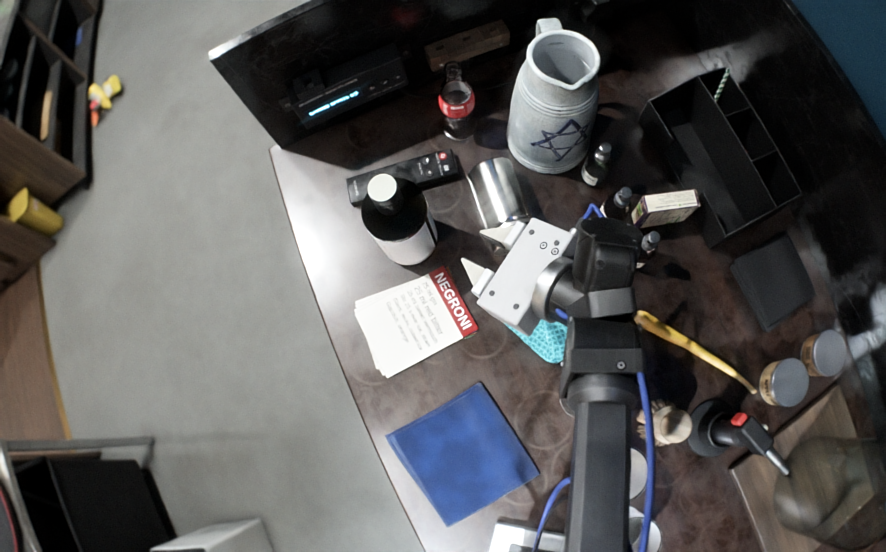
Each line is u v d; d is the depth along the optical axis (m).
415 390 0.731
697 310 0.747
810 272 0.755
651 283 0.758
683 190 0.771
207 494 1.643
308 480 1.661
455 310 0.751
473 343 0.745
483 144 0.811
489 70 0.842
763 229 0.773
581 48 0.617
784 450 0.677
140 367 1.753
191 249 1.855
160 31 2.135
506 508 0.691
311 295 1.805
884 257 0.575
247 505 1.637
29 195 1.617
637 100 0.826
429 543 0.681
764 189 0.682
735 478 0.673
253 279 1.823
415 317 0.749
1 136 1.256
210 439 1.692
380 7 0.611
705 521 0.675
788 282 0.728
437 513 0.689
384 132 0.820
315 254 0.778
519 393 0.728
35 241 1.741
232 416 1.712
